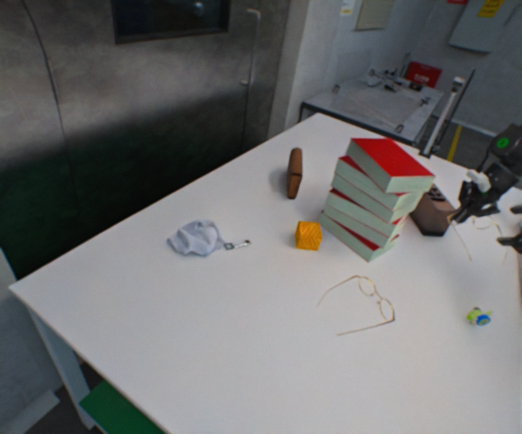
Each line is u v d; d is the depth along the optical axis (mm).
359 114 1910
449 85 4581
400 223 908
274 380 612
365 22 2265
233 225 943
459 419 604
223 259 832
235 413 555
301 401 588
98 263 761
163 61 1104
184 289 742
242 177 1155
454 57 4396
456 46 4330
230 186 1099
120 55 955
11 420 1106
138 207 1322
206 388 581
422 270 918
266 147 1370
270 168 1237
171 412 539
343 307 772
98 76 926
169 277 762
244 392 586
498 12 3911
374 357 681
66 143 934
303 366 642
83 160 1010
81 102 917
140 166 1233
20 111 790
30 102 799
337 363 658
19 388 1059
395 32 3192
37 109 819
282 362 642
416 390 634
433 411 606
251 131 1826
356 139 880
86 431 1125
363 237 919
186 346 637
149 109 1148
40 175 902
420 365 680
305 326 715
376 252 899
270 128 1980
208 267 804
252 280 793
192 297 729
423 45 4521
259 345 663
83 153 999
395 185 762
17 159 831
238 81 1524
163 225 897
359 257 919
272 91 1830
